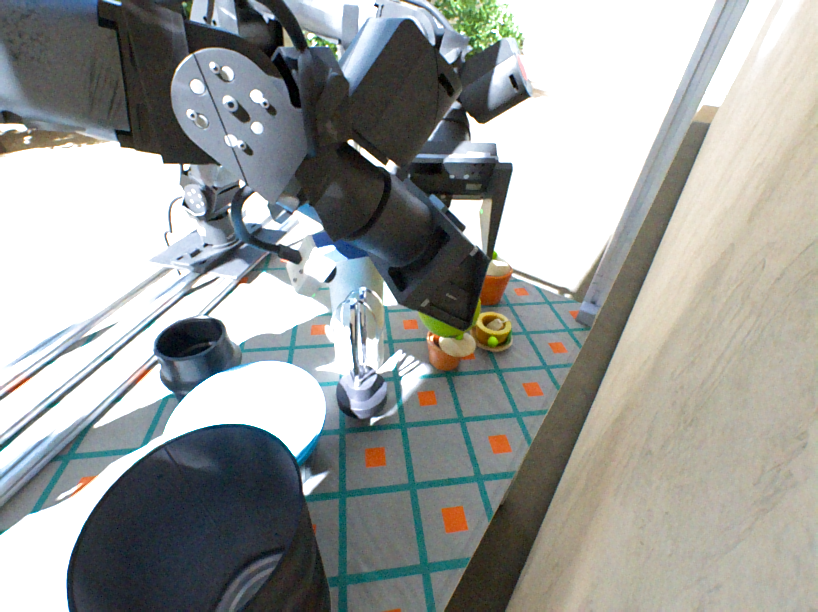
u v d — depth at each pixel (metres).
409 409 0.466
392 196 0.247
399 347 0.554
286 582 0.177
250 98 0.170
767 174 0.456
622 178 3.566
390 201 0.246
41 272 1.961
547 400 0.486
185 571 0.256
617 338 1.692
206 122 0.168
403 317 0.610
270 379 0.394
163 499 0.220
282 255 0.268
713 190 0.943
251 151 0.182
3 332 1.594
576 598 0.364
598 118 6.004
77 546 0.165
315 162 0.207
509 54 0.359
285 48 0.176
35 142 3.784
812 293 0.209
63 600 0.302
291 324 0.585
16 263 2.018
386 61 0.193
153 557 0.221
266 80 0.168
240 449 0.231
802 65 0.587
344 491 0.382
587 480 0.645
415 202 0.272
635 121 5.931
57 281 1.903
